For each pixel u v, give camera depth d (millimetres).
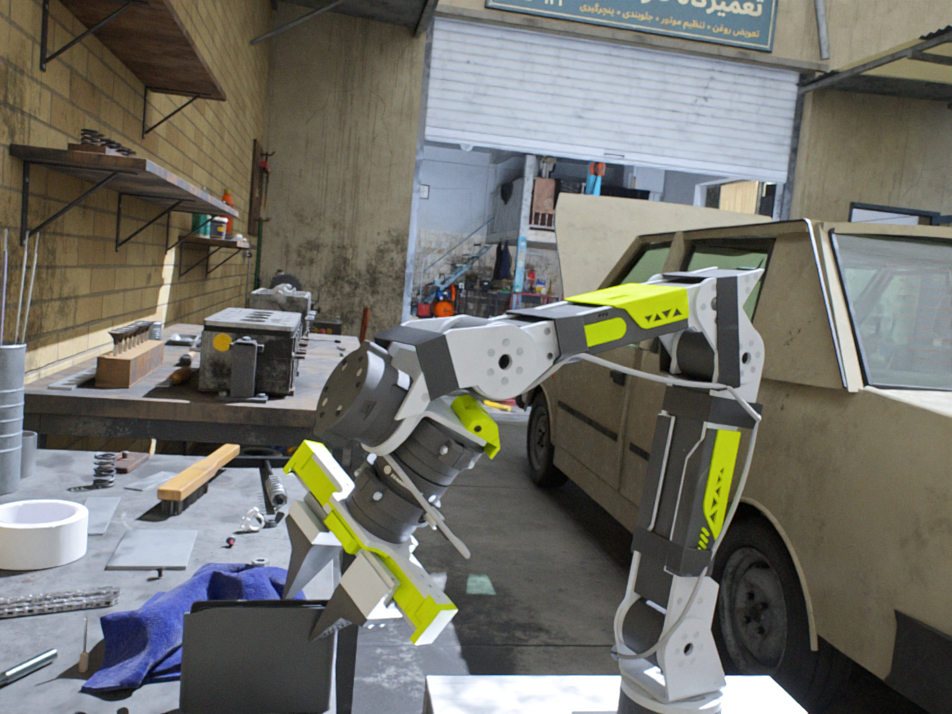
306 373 1938
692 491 702
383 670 2322
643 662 778
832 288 2180
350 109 6203
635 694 732
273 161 6139
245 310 1873
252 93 5125
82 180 1790
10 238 1410
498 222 16612
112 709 605
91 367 1687
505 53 6517
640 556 750
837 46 6885
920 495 1689
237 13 4132
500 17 6311
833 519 1925
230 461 1324
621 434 3304
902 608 1701
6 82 1344
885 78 6434
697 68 6830
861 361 2022
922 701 1630
